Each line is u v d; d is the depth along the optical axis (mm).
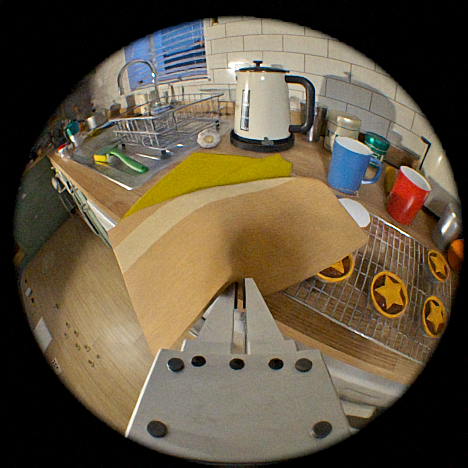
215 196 261
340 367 227
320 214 250
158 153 515
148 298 183
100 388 763
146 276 206
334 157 332
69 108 1544
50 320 1006
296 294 221
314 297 235
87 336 985
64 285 1230
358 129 400
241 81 362
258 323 105
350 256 223
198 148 501
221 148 492
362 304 221
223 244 191
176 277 182
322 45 328
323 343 196
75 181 482
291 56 415
